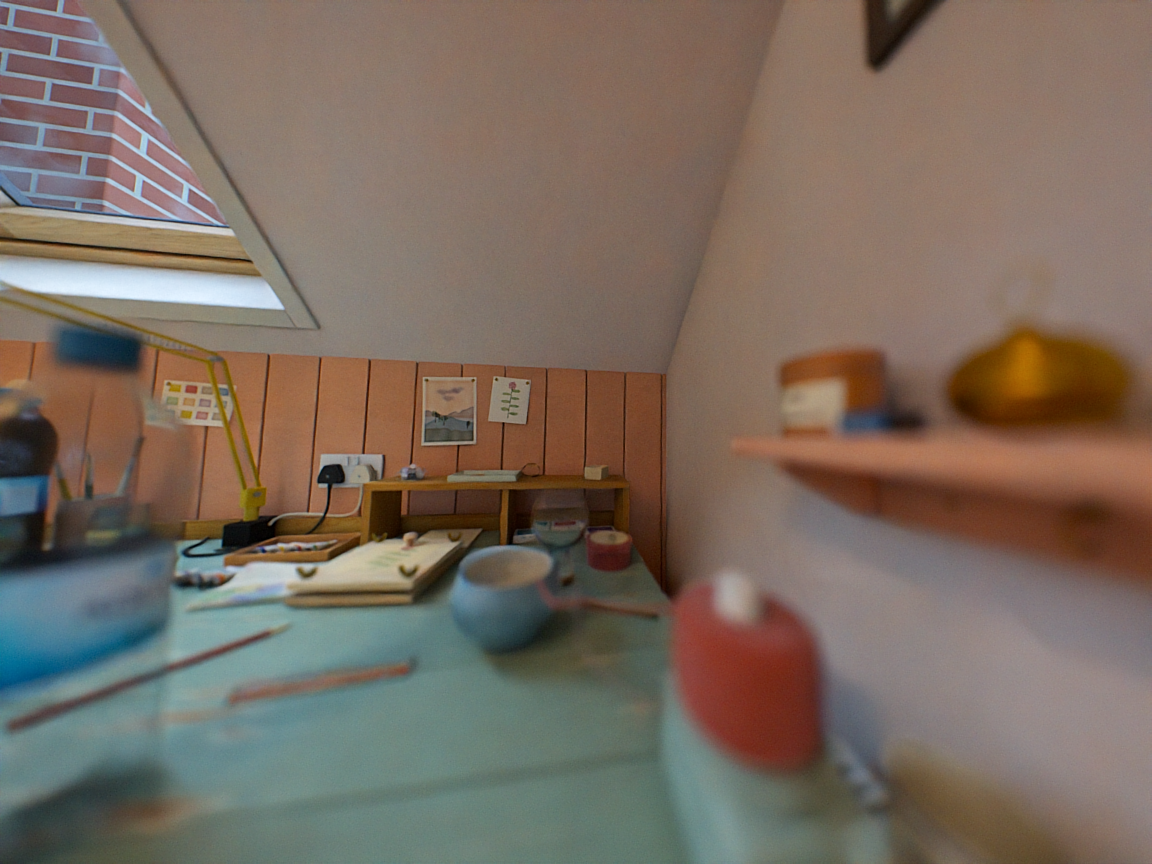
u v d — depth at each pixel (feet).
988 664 0.704
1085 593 0.576
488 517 2.595
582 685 0.995
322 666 1.058
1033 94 0.657
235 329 2.323
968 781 0.645
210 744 0.788
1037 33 0.654
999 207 0.705
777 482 1.413
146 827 0.622
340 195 1.815
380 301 2.273
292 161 1.692
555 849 0.598
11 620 0.549
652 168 1.858
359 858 0.581
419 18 1.393
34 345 2.256
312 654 1.114
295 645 1.160
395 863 0.575
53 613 0.577
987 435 0.715
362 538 2.059
